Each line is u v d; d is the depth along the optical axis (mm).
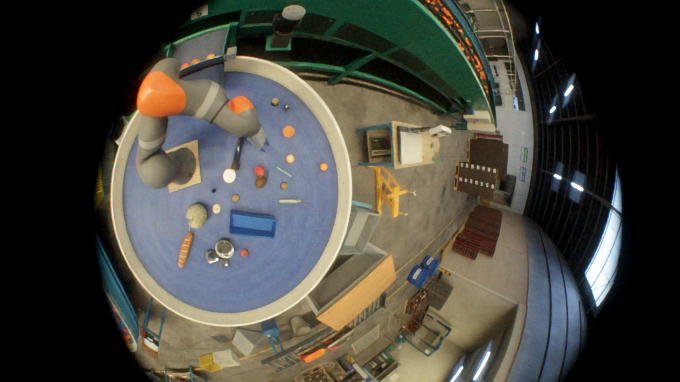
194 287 644
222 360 1163
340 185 1270
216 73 317
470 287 5526
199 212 562
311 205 1178
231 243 837
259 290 1053
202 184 612
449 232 6768
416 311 5958
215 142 592
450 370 5113
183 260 551
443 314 7318
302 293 1245
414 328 7600
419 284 4954
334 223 1369
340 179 1248
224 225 780
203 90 165
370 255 2417
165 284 431
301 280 1310
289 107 786
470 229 8321
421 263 5309
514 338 2217
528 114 5636
